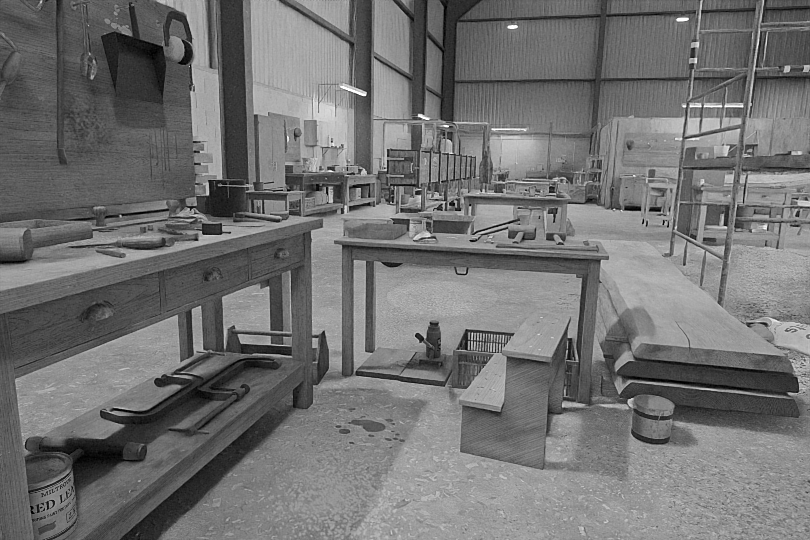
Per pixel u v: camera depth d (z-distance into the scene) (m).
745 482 2.041
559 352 2.252
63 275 1.170
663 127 14.779
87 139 1.954
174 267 1.517
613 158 15.213
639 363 2.519
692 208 8.643
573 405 2.667
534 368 2.041
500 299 4.741
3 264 1.273
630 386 2.522
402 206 9.964
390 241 2.810
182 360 2.644
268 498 1.881
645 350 2.494
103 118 2.017
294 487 1.948
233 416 1.967
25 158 1.729
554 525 1.774
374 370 2.981
